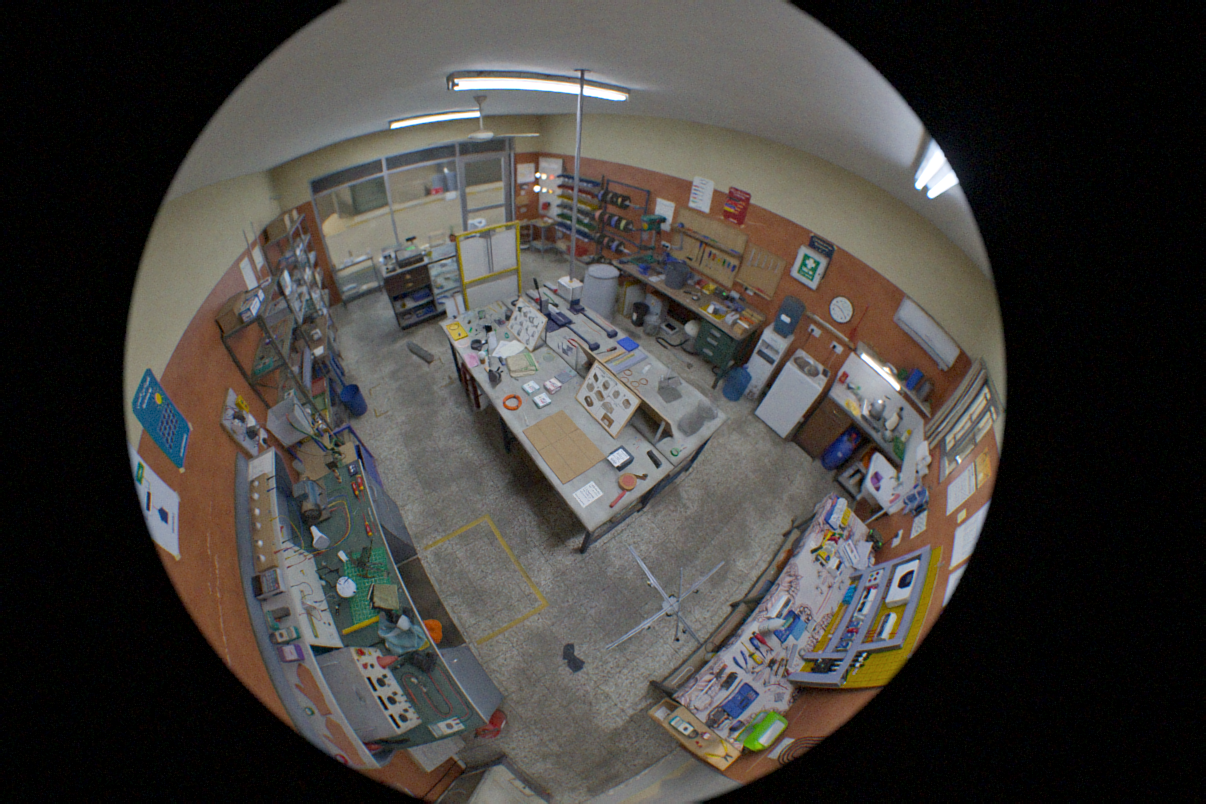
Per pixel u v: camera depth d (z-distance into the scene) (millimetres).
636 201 3975
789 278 2697
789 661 937
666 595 1929
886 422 2019
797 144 1667
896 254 1526
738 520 2374
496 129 4306
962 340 1078
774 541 2189
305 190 3040
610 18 402
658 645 1666
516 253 3167
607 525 2387
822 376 2544
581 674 1524
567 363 2537
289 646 559
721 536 2280
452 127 3862
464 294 3041
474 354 2550
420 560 2060
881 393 2125
